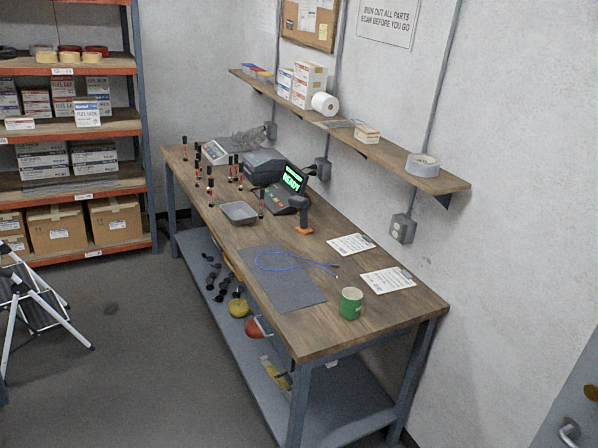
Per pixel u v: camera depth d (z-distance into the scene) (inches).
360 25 77.33
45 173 119.99
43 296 101.12
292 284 69.44
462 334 67.80
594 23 44.67
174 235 130.06
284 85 91.76
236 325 99.18
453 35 59.72
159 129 137.42
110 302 114.56
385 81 74.31
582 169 48.00
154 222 129.84
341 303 63.07
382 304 67.34
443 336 71.62
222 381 95.72
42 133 104.88
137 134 115.47
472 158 60.84
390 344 85.13
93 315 109.82
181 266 131.23
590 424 45.31
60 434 81.75
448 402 73.07
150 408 88.27
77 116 108.71
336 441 76.28
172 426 85.26
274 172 101.27
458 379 70.13
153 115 134.53
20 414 84.54
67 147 127.17
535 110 51.68
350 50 81.58
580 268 49.92
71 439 81.10
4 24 107.29
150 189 124.39
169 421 86.14
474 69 58.25
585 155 47.49
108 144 125.93
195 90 137.06
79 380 92.57
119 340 103.36
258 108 123.59
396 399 86.27
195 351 102.53
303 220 83.33
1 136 101.16
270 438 84.93
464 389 69.29
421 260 73.42
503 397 62.65
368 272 74.29
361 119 81.94
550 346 54.81
